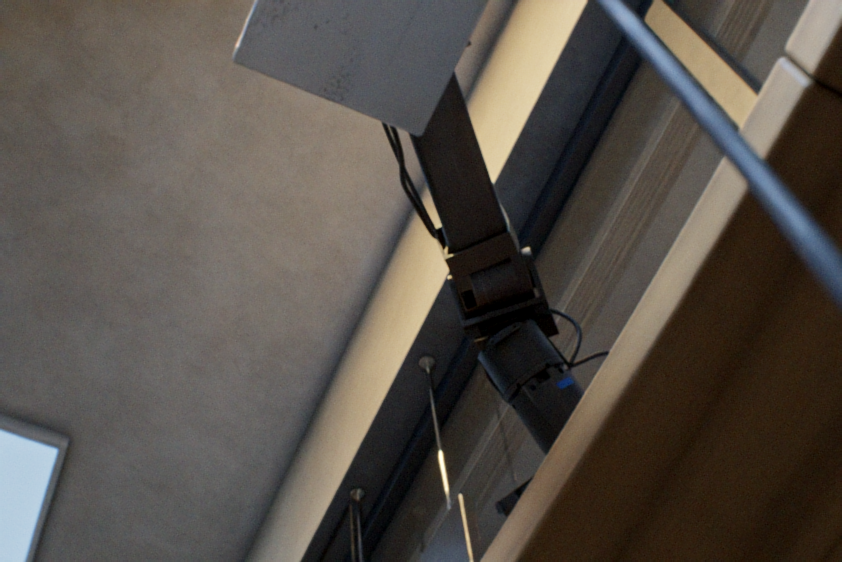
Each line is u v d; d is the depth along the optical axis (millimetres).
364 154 2520
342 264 2651
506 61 2266
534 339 934
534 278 953
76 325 2673
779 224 148
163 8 2315
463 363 2214
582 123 2011
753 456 575
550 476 595
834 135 487
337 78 500
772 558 615
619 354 567
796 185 499
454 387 2240
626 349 562
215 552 3060
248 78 2410
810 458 580
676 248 546
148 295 2649
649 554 603
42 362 2716
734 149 166
